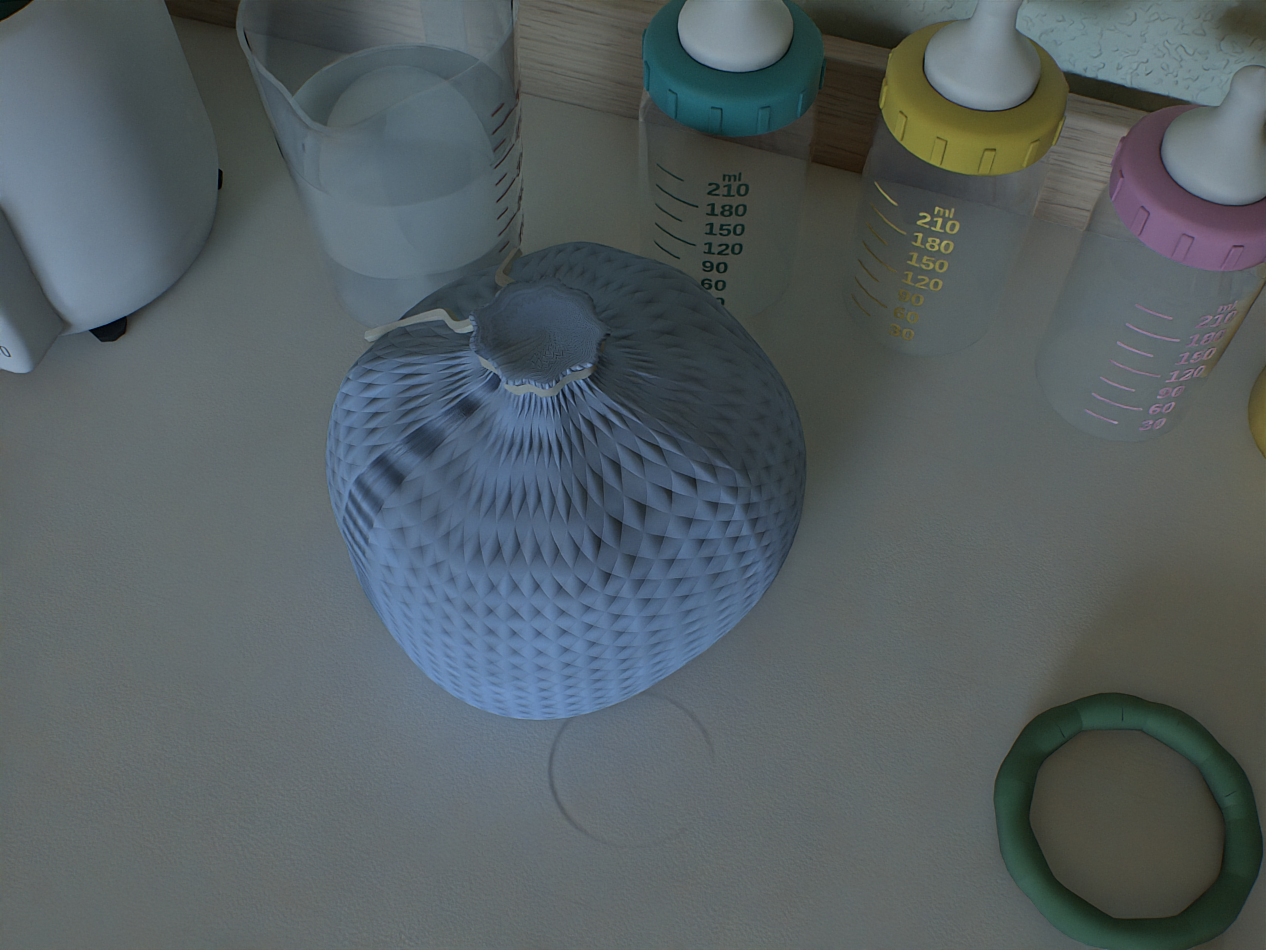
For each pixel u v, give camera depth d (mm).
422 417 408
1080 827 438
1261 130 410
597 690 428
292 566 487
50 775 445
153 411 522
